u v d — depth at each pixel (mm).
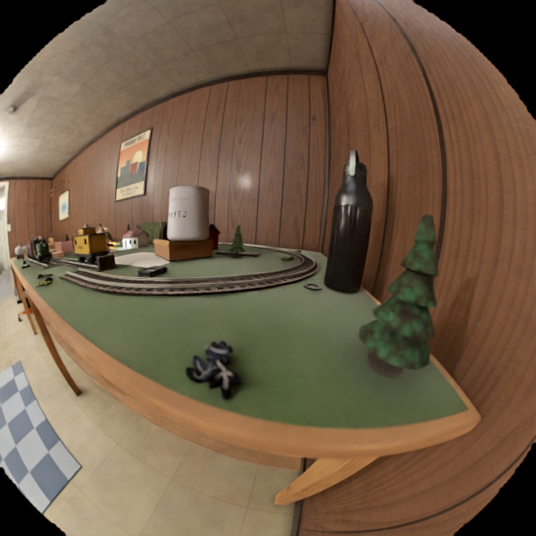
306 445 57
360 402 77
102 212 1321
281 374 104
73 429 331
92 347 95
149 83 632
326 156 828
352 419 67
